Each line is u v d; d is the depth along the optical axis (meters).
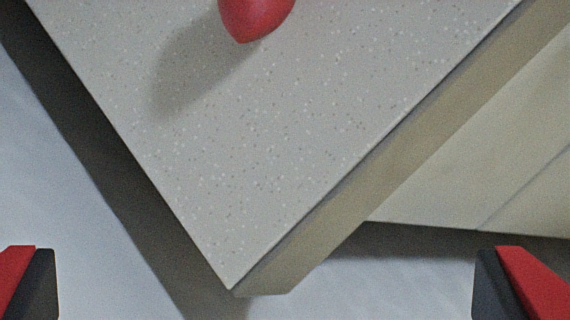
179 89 0.309
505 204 0.500
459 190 0.433
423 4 0.270
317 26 0.286
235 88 0.298
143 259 0.326
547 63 0.375
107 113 0.323
